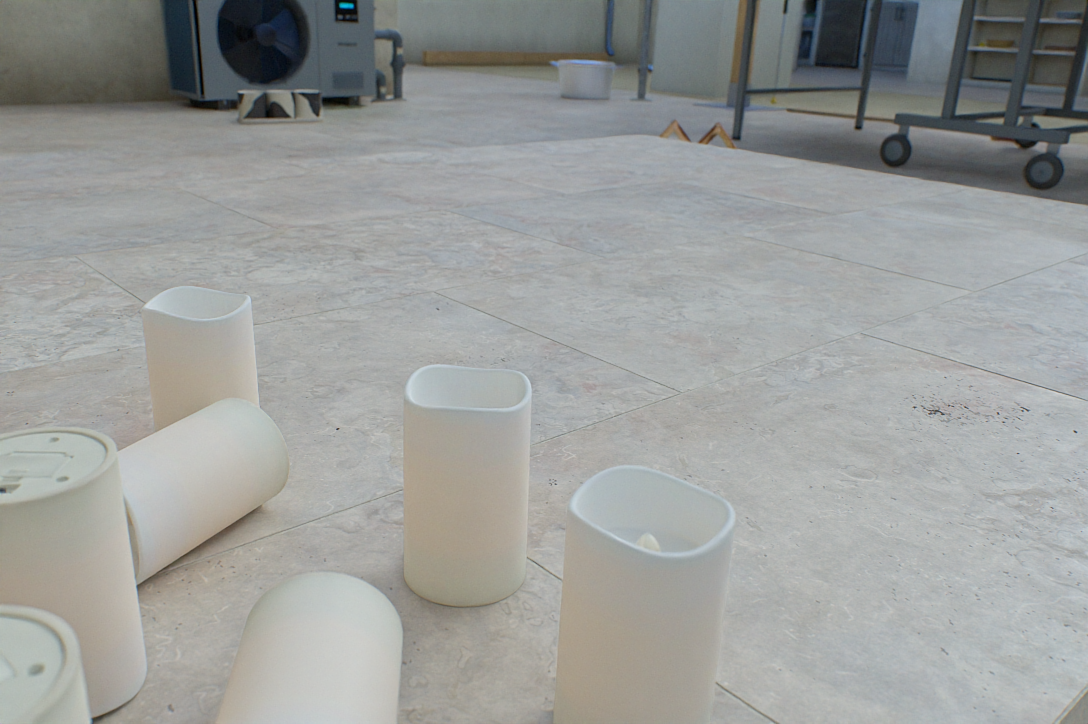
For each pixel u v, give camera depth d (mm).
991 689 495
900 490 704
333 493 664
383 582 564
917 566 605
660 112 5090
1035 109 3976
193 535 554
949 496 699
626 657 397
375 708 378
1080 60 3899
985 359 996
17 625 314
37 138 3233
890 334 1064
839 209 1781
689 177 2070
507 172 2031
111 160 2865
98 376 849
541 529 629
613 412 820
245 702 365
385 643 419
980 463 755
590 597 398
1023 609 565
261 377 863
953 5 8656
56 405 786
